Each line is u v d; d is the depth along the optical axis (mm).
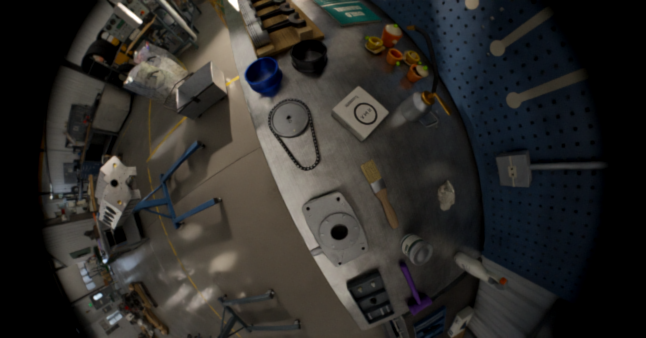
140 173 1251
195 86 1085
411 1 202
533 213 133
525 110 110
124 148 1229
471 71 214
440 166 364
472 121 302
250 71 324
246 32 345
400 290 377
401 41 349
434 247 372
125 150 1231
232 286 1301
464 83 261
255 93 356
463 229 372
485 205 340
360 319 381
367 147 362
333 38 350
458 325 335
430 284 378
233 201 1268
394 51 319
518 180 168
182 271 1301
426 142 362
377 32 348
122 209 336
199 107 1098
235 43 347
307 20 331
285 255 1286
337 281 373
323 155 362
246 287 1301
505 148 211
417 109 295
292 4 326
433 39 258
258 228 1277
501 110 182
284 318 1318
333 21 346
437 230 370
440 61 295
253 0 269
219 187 1264
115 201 295
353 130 335
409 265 373
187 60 1199
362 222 368
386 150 362
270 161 362
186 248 1287
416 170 364
